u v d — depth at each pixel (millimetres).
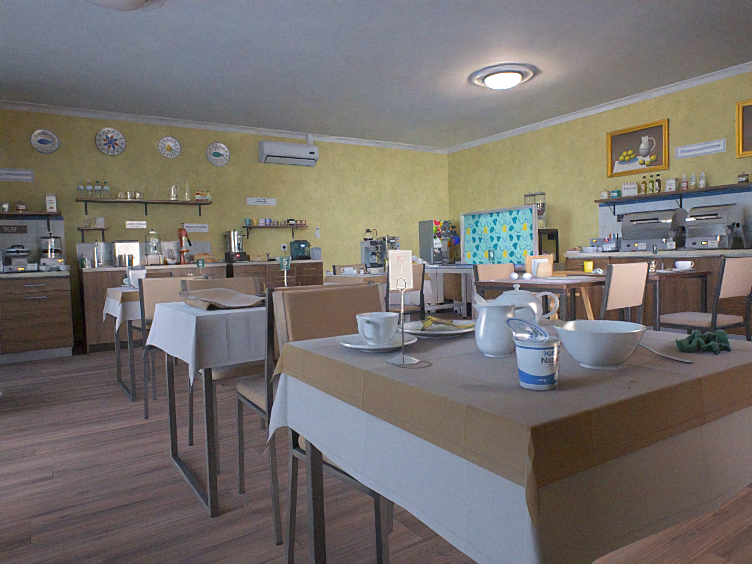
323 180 7581
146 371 3145
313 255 6939
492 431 612
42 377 4379
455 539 674
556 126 6999
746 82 5126
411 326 1267
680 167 5690
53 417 3219
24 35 3934
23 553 1708
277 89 5396
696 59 4927
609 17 3961
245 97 5628
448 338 1158
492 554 618
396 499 796
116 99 5549
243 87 5297
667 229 5343
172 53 4369
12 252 5228
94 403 3510
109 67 4634
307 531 1785
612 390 696
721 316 3424
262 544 1714
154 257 6333
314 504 1160
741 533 1684
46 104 5640
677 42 4497
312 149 7257
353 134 7525
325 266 7629
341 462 937
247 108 6043
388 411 802
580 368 829
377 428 846
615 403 645
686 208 5656
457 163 8664
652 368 812
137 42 4127
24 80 4888
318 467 1163
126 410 3319
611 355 795
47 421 3140
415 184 8504
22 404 3545
